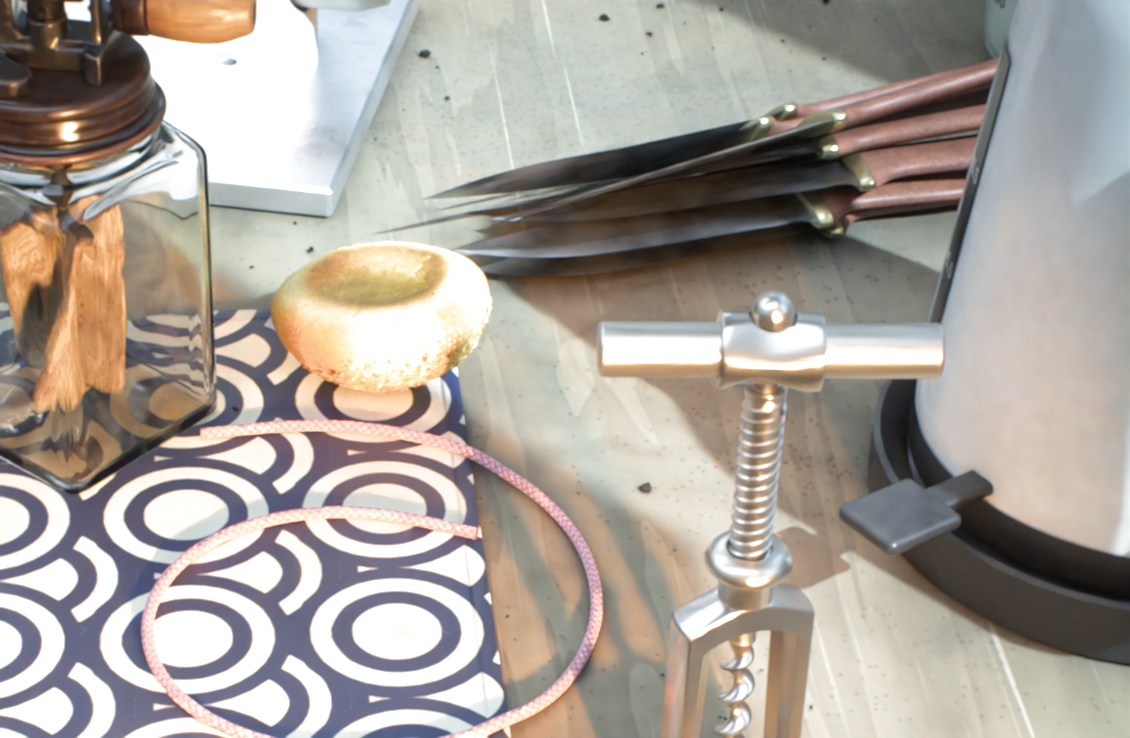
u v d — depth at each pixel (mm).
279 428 979
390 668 883
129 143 897
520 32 1223
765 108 1173
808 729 867
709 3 1247
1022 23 852
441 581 918
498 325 1042
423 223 1098
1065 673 890
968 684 885
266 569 922
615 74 1195
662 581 924
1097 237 839
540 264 1064
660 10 1241
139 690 873
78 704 868
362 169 1130
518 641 899
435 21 1230
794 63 1204
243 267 1071
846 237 1094
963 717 873
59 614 902
